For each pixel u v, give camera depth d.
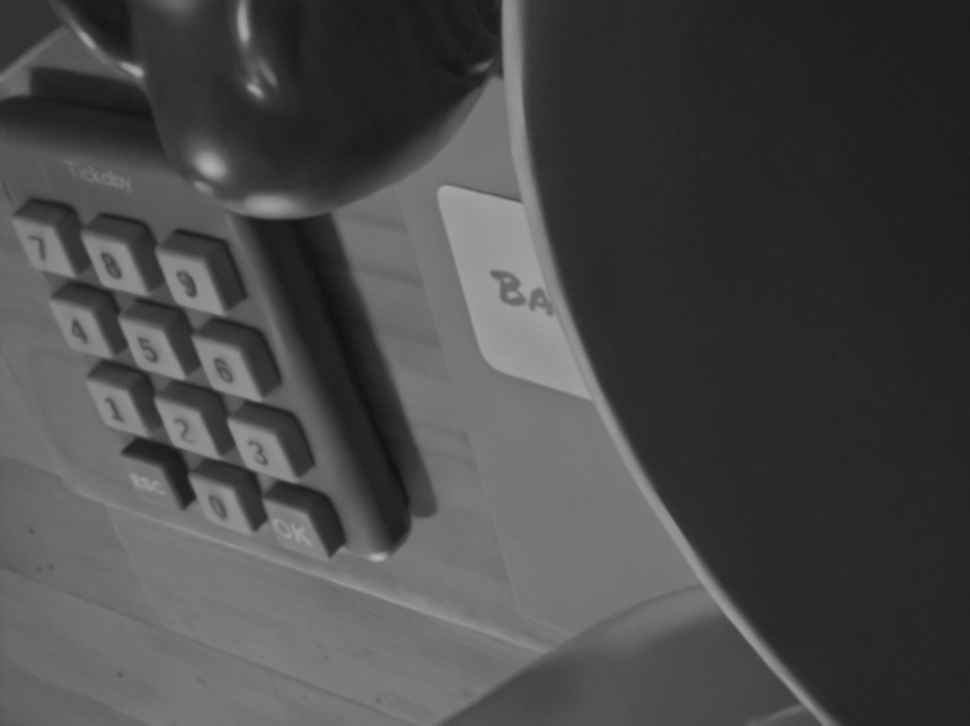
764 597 0.271
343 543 0.539
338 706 2.390
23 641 2.809
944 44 0.280
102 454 0.627
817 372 0.278
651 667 0.321
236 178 0.287
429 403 0.514
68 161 0.510
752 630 0.270
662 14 0.251
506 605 0.547
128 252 0.506
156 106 0.292
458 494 0.530
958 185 0.286
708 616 0.334
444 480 0.530
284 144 0.284
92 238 0.511
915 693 0.275
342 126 0.285
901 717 0.273
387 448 0.536
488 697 0.343
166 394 0.539
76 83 0.522
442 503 0.536
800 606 0.273
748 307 0.272
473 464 0.518
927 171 0.284
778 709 0.307
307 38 0.277
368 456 0.524
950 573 0.282
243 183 0.288
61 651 2.754
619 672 0.323
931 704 0.275
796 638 0.272
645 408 0.264
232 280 0.496
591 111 0.248
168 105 0.289
